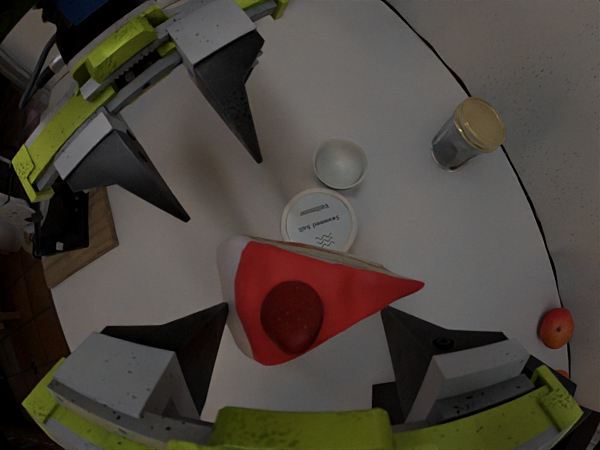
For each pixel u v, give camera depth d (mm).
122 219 360
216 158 373
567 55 166
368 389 315
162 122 387
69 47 80
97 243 337
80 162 95
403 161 370
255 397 315
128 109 396
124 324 332
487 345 70
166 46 105
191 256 350
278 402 313
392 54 407
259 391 316
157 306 337
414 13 389
